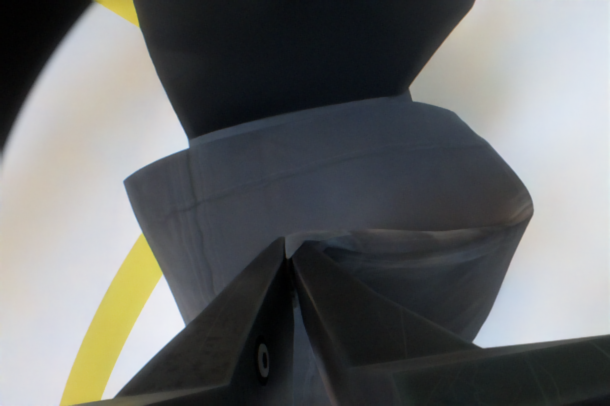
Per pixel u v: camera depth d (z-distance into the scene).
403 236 0.102
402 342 0.054
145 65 0.167
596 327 0.357
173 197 0.115
